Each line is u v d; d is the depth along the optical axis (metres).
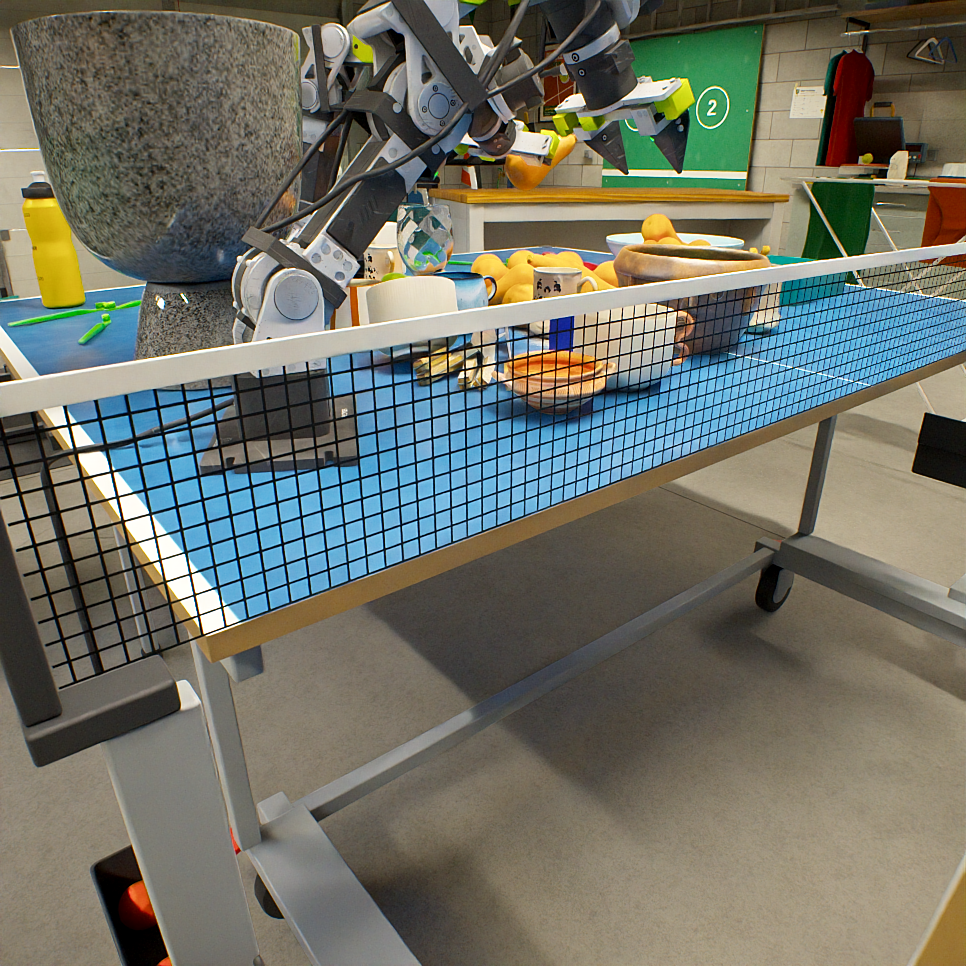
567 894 1.057
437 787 1.246
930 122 4.559
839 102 4.533
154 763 0.367
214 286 0.797
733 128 5.582
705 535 2.094
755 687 1.482
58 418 0.715
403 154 0.602
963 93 4.368
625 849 1.128
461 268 1.735
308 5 6.199
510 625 1.689
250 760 1.300
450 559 0.479
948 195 2.815
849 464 2.589
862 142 4.676
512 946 0.984
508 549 2.021
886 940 0.979
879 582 1.485
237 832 0.880
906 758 1.294
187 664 1.551
